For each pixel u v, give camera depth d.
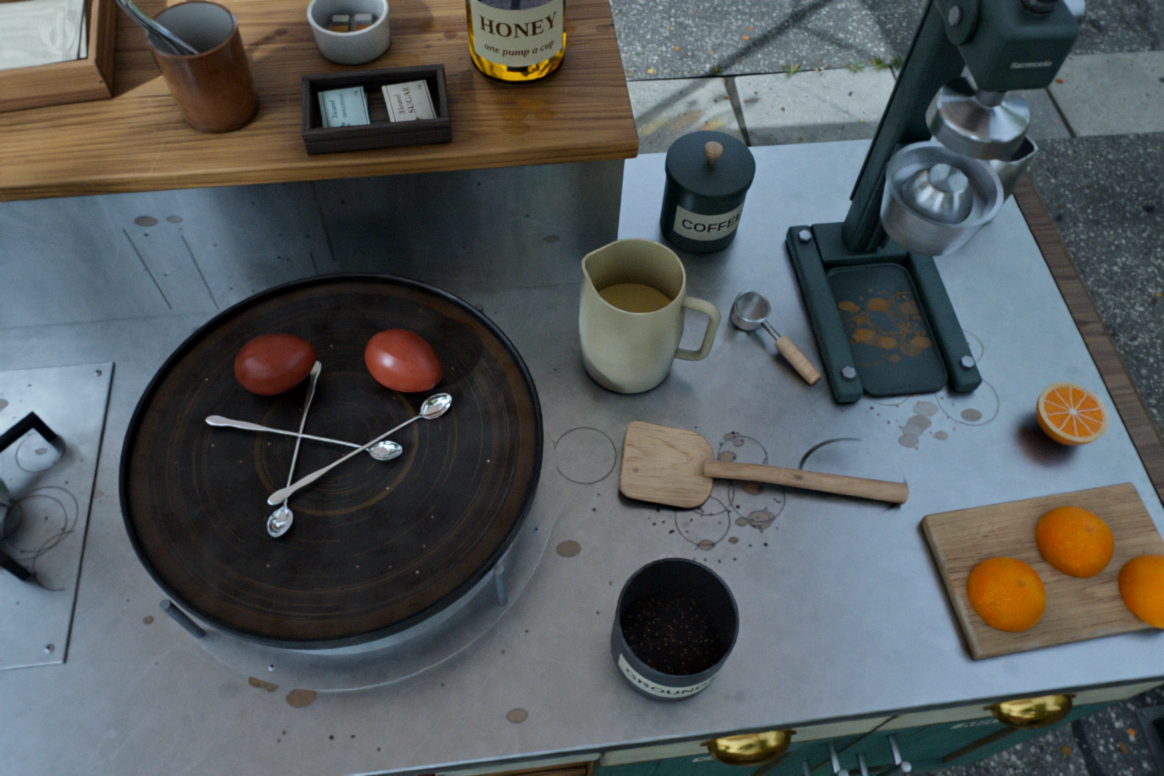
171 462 0.866
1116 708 1.771
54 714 0.838
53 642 0.867
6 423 0.986
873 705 0.865
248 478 0.860
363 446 0.871
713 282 1.120
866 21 2.829
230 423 0.879
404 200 0.956
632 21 2.793
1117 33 2.839
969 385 1.035
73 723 0.834
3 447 0.928
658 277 1.006
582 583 0.918
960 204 0.905
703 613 0.901
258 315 0.957
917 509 0.971
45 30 0.915
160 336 1.055
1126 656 0.896
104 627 0.880
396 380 0.876
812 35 2.786
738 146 1.090
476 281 1.086
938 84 0.905
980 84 0.773
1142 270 2.345
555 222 1.014
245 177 0.881
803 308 1.104
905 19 2.840
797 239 1.132
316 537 0.832
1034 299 1.122
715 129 2.564
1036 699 0.966
